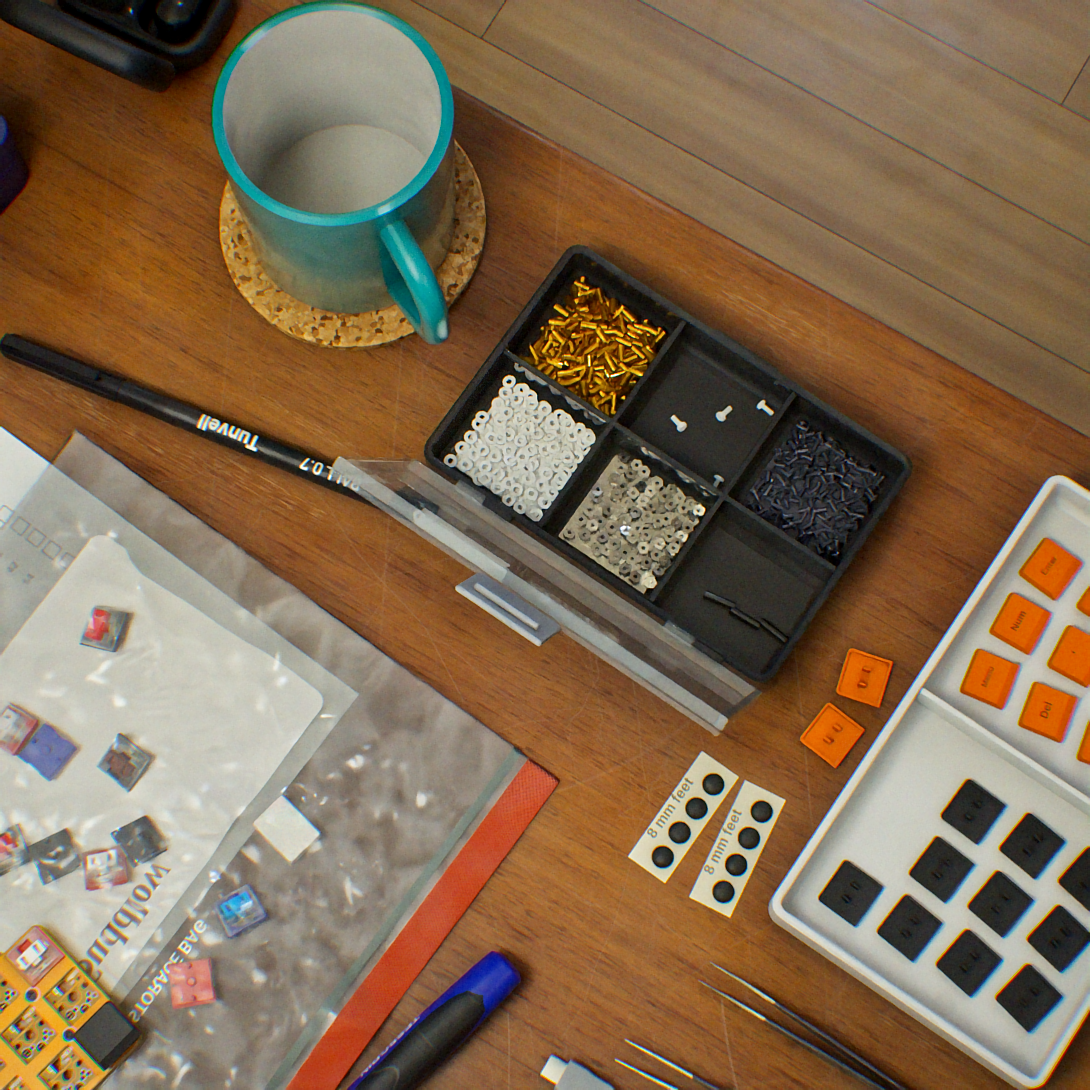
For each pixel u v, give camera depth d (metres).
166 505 0.922
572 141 1.773
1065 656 0.903
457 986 0.864
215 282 0.945
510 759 0.899
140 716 0.901
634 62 1.790
